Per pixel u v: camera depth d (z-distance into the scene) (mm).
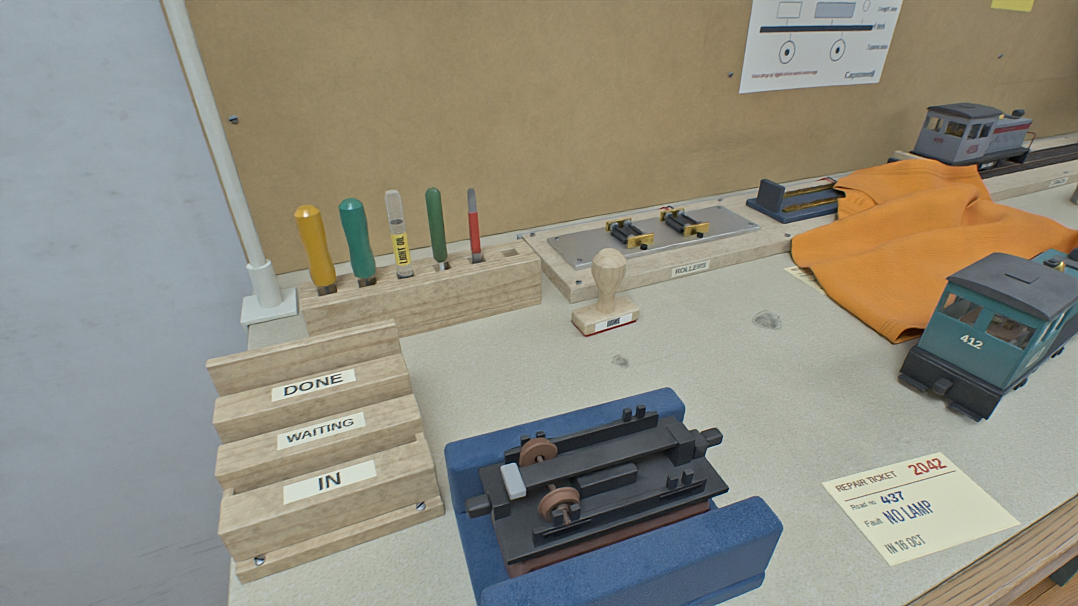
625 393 412
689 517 267
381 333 348
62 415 584
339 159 542
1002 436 369
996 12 820
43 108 447
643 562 235
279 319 502
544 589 225
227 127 487
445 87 548
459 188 611
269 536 279
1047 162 849
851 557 293
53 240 499
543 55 572
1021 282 356
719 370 435
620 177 692
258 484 296
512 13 537
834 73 746
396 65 519
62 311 532
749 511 257
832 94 768
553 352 457
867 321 484
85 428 603
